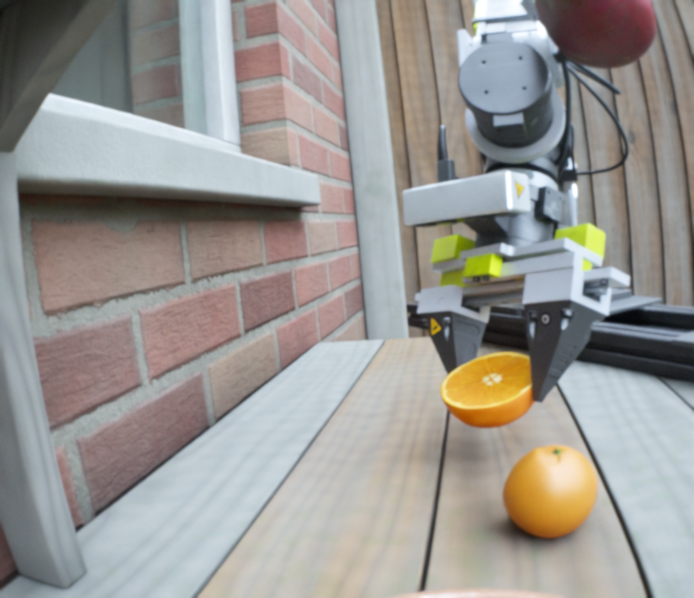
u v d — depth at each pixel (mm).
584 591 231
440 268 469
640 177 1286
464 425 492
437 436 473
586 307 348
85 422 390
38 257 354
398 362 758
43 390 349
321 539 322
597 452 392
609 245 1326
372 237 1417
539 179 409
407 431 494
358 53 1363
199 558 306
